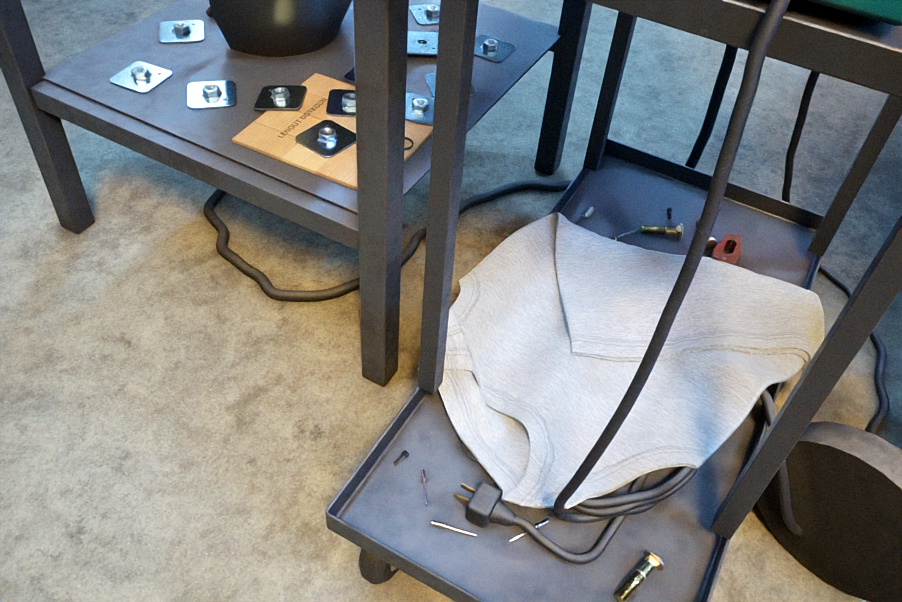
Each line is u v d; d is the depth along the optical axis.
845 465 0.790
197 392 1.007
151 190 1.271
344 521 0.728
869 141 0.914
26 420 0.960
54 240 1.176
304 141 0.956
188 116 0.986
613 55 1.002
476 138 1.436
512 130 1.462
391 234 0.853
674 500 0.798
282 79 1.060
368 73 0.712
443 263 0.696
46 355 1.029
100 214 1.223
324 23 1.075
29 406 0.974
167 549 0.861
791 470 0.849
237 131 0.972
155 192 1.268
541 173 1.378
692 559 0.755
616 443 0.834
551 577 0.732
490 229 1.266
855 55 0.419
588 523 0.773
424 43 1.138
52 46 1.545
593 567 0.742
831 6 0.457
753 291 0.966
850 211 1.368
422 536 0.751
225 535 0.877
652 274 0.978
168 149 0.946
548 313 0.958
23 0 1.660
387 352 0.989
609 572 0.740
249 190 0.918
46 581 0.827
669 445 0.822
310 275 1.165
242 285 1.141
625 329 0.930
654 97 1.579
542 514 0.776
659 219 1.105
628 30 0.972
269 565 0.857
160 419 0.975
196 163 0.936
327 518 0.735
